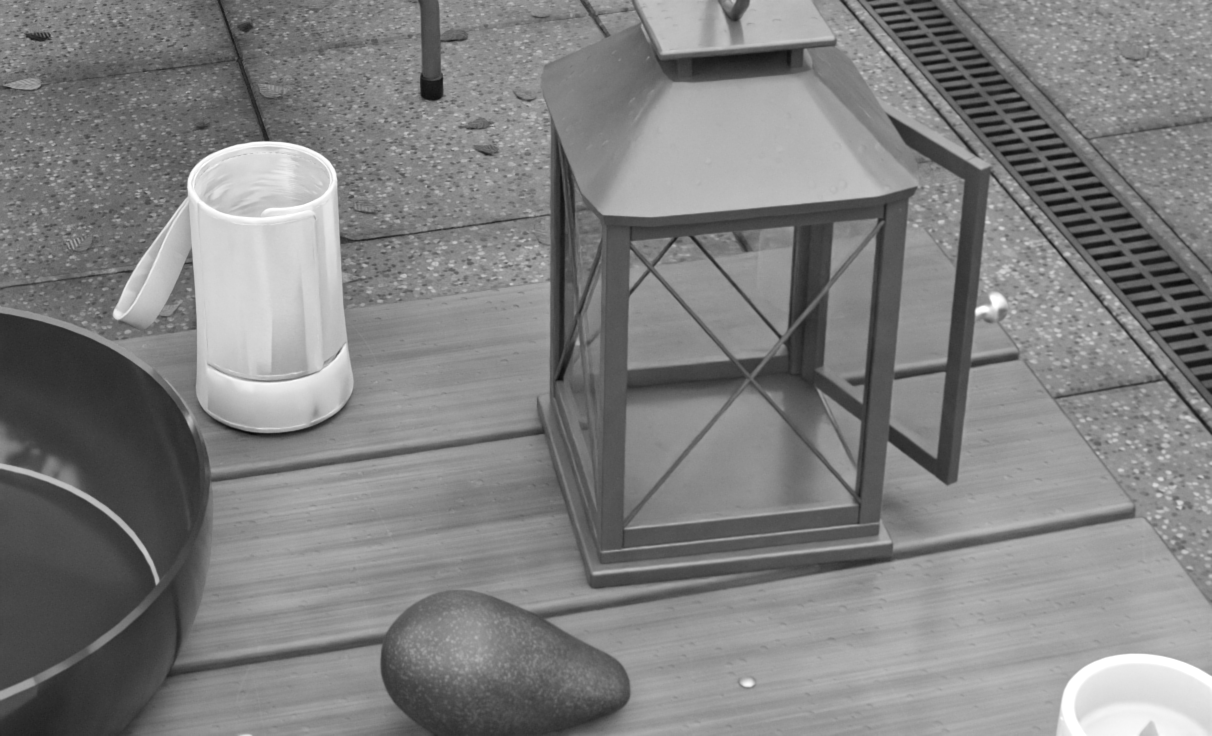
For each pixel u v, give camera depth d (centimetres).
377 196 296.2
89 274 284.9
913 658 110.2
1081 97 306.3
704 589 116.7
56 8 348.8
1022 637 110.9
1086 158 292.8
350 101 318.4
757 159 107.6
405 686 104.8
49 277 284.5
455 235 286.9
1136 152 293.0
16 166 308.5
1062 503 119.4
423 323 138.0
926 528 118.6
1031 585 114.1
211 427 130.4
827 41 107.6
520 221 288.8
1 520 123.5
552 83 117.5
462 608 105.2
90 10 347.5
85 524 122.8
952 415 116.4
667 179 107.3
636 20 333.8
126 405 122.9
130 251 288.4
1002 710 106.7
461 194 295.3
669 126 108.3
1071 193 285.8
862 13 331.4
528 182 296.8
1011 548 116.7
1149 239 276.7
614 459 113.6
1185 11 325.5
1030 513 118.9
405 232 288.7
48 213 297.5
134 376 121.5
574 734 107.6
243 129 313.4
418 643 104.7
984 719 106.3
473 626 104.5
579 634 113.6
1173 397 248.0
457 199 294.3
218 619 116.3
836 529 116.4
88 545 121.3
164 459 120.5
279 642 114.6
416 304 139.9
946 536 118.0
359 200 295.6
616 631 113.6
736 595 115.2
